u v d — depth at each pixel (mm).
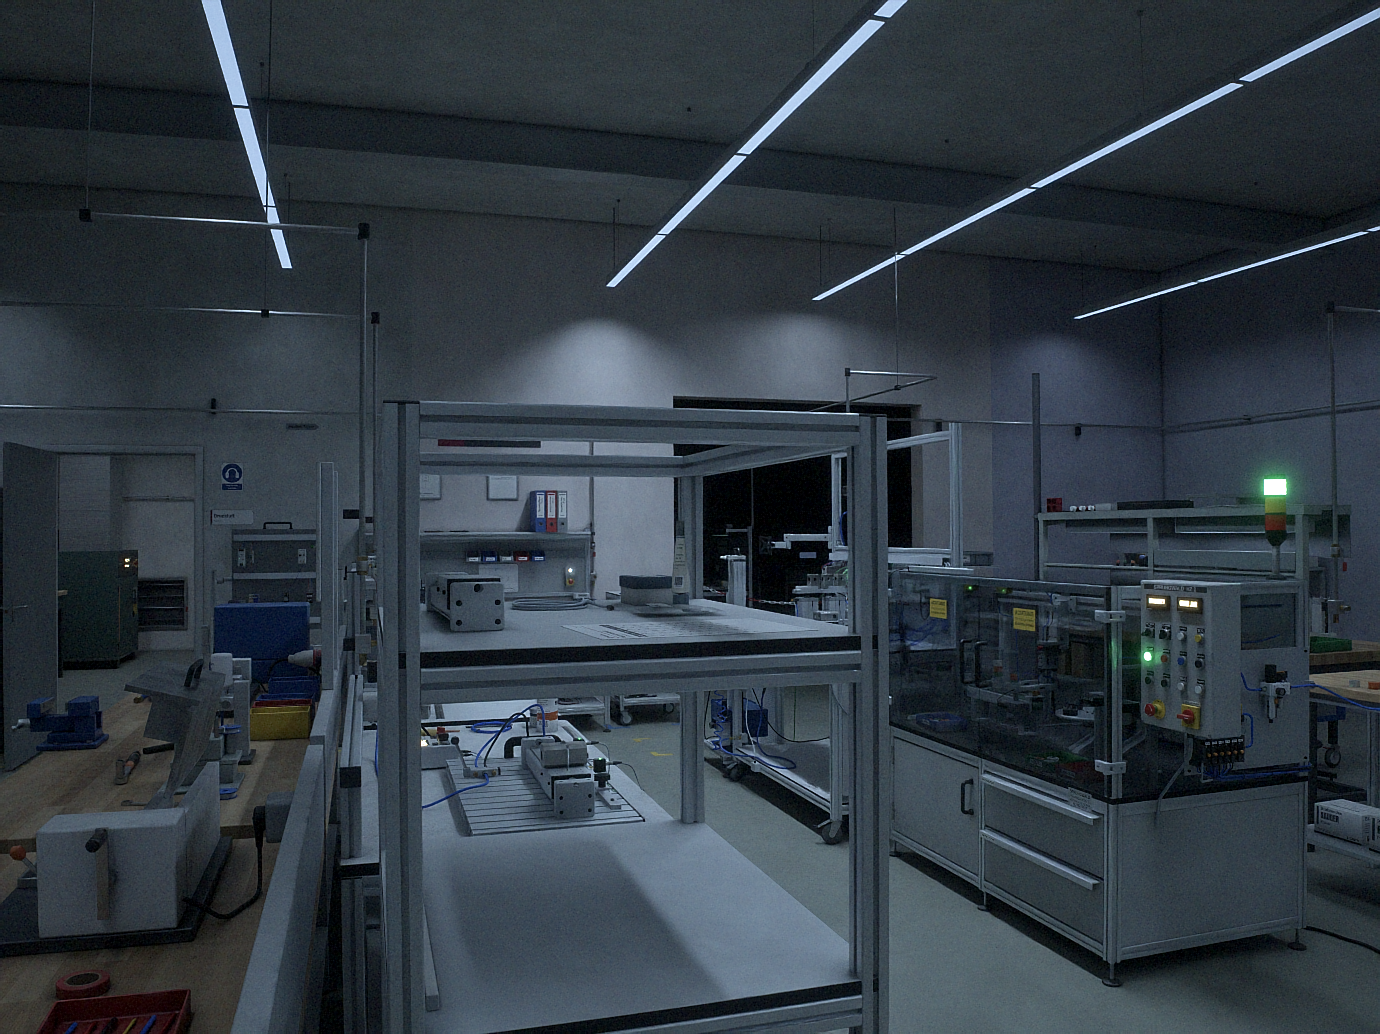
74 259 7319
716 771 6384
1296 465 8561
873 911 1324
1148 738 3409
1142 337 10011
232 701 2579
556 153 6428
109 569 11196
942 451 9338
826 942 1430
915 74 5698
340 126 6054
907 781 4546
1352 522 8046
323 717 2260
